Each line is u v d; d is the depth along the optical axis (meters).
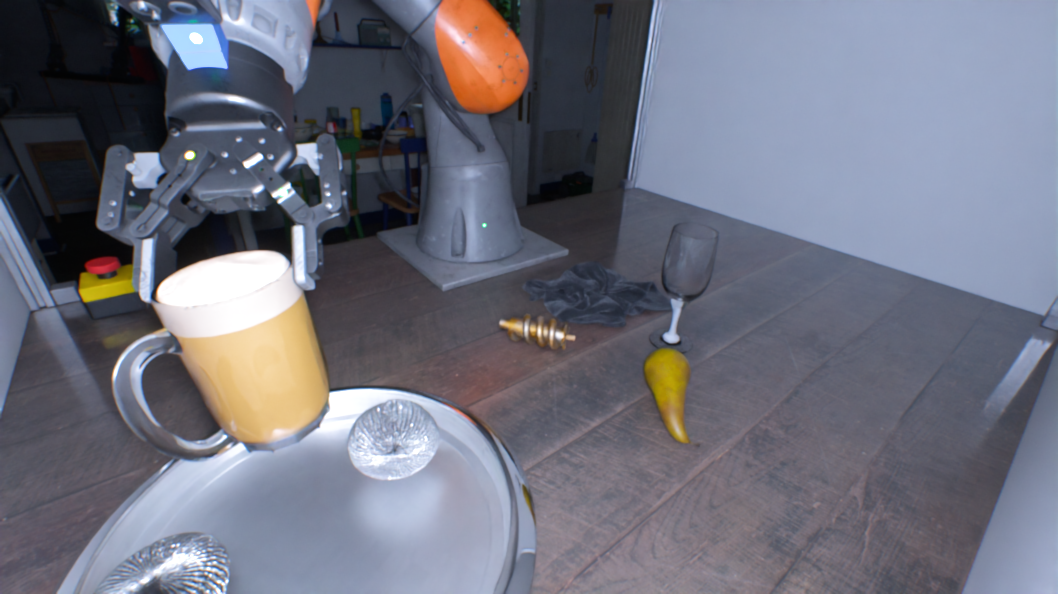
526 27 2.850
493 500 0.457
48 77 4.005
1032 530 0.326
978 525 0.466
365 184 3.487
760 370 0.679
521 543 0.388
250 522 0.423
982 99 0.867
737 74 1.206
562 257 1.008
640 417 0.580
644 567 0.411
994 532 0.425
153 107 4.109
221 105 0.289
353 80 3.150
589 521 0.449
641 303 0.836
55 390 0.571
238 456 0.488
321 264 0.303
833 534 0.449
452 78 0.781
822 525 0.457
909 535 0.452
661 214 1.311
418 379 0.623
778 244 1.145
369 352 0.671
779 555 0.428
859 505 0.480
